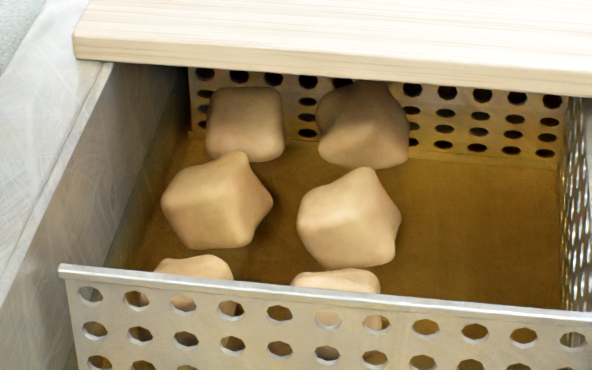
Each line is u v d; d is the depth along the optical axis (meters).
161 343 0.410
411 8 0.466
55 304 0.411
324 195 0.476
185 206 0.476
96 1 0.470
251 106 0.520
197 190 0.475
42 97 0.441
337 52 0.444
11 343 0.369
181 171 0.492
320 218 0.467
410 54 0.442
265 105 0.521
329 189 0.479
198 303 0.397
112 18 0.460
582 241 0.443
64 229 0.415
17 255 0.374
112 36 0.451
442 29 0.455
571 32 0.454
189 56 0.452
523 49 0.445
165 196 0.480
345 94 0.526
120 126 0.476
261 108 0.520
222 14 0.462
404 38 0.449
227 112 0.520
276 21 0.458
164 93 0.545
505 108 0.551
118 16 0.461
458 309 0.383
